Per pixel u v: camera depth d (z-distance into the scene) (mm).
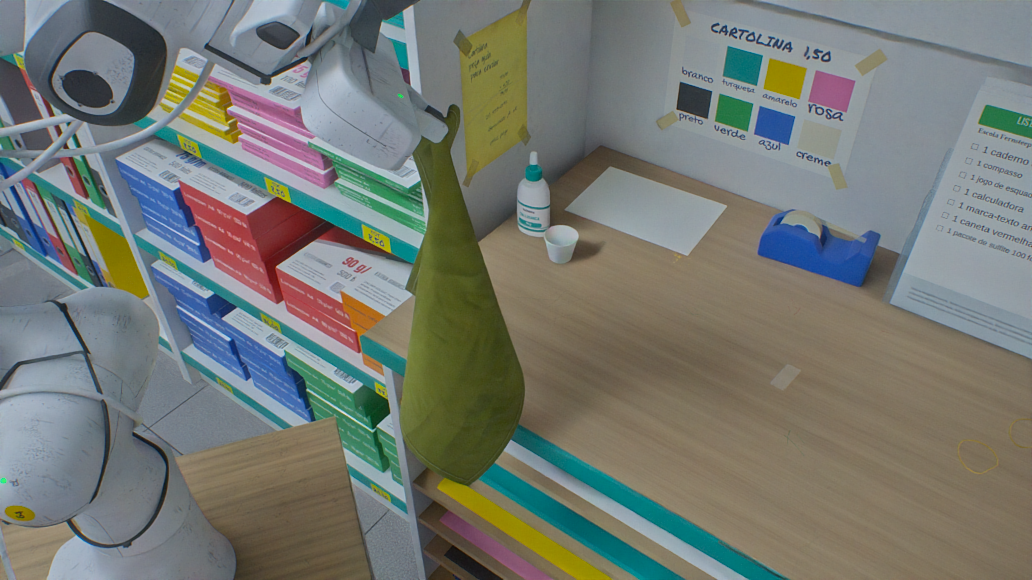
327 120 567
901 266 1165
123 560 866
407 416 876
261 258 1619
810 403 973
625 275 1153
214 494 1086
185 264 1814
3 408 701
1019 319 1012
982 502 868
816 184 1214
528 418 957
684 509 863
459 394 837
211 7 550
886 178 1143
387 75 642
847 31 1066
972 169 976
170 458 862
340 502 1076
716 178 1316
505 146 1227
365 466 1874
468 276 761
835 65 1099
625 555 1065
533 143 1293
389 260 1500
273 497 1082
